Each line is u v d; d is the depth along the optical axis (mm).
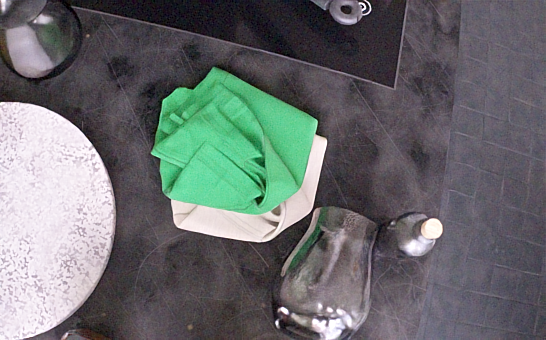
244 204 434
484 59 1591
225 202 437
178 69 477
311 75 494
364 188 474
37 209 413
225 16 498
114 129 455
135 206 441
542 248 1458
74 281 403
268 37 498
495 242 1440
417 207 476
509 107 1562
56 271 403
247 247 446
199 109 451
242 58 489
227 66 485
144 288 426
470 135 1513
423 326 1352
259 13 504
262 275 442
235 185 434
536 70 1617
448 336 1354
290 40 500
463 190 1465
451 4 541
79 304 402
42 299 396
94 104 458
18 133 426
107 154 449
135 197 443
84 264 408
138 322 418
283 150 447
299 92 488
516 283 1420
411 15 529
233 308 432
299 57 497
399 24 524
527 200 1489
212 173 434
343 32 511
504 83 1581
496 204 1470
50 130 431
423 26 528
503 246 1441
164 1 493
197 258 438
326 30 509
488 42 1613
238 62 487
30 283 397
